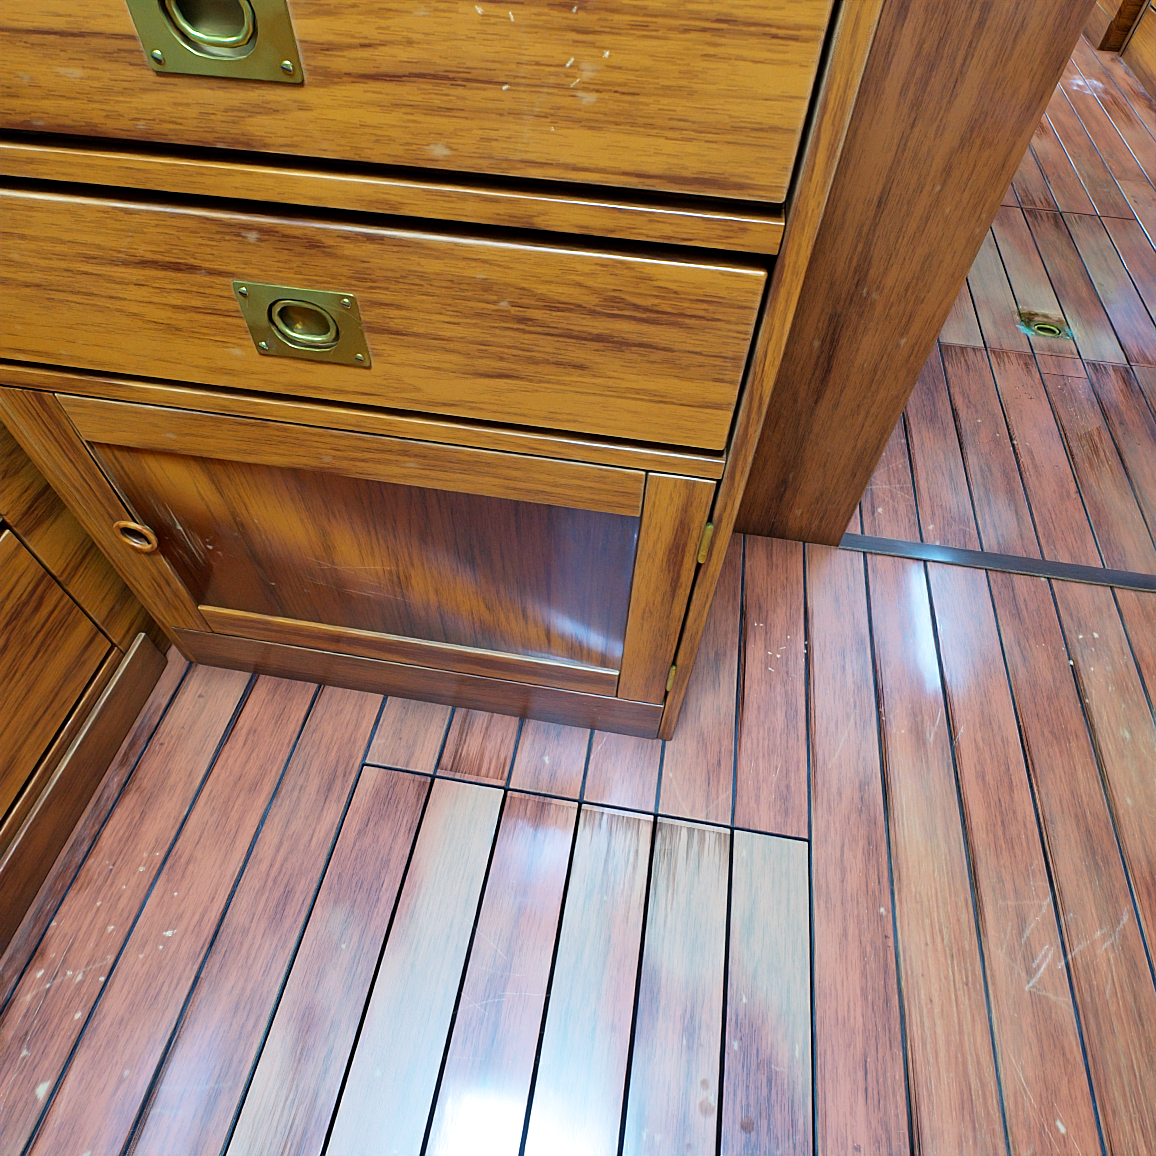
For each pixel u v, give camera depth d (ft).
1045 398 3.691
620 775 2.473
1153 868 2.320
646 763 2.500
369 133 1.105
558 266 1.224
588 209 1.141
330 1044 2.002
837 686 2.691
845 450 2.684
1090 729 2.609
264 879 2.253
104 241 1.332
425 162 1.125
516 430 1.545
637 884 2.268
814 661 2.752
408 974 2.108
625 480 1.591
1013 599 2.940
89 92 1.124
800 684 2.693
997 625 2.870
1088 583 2.996
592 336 1.320
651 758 2.511
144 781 2.428
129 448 1.811
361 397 1.528
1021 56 1.694
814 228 1.109
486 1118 1.911
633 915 2.214
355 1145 1.872
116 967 2.100
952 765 2.519
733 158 1.048
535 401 1.459
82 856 2.282
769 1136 1.899
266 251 1.293
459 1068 1.975
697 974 2.122
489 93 1.034
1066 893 2.271
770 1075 1.979
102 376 1.625
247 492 1.870
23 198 1.289
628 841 2.345
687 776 2.476
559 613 2.064
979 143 1.847
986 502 3.255
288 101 1.087
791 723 2.599
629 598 1.953
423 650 2.330
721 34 0.935
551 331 1.326
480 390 1.461
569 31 0.960
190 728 2.544
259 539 2.026
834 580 2.980
